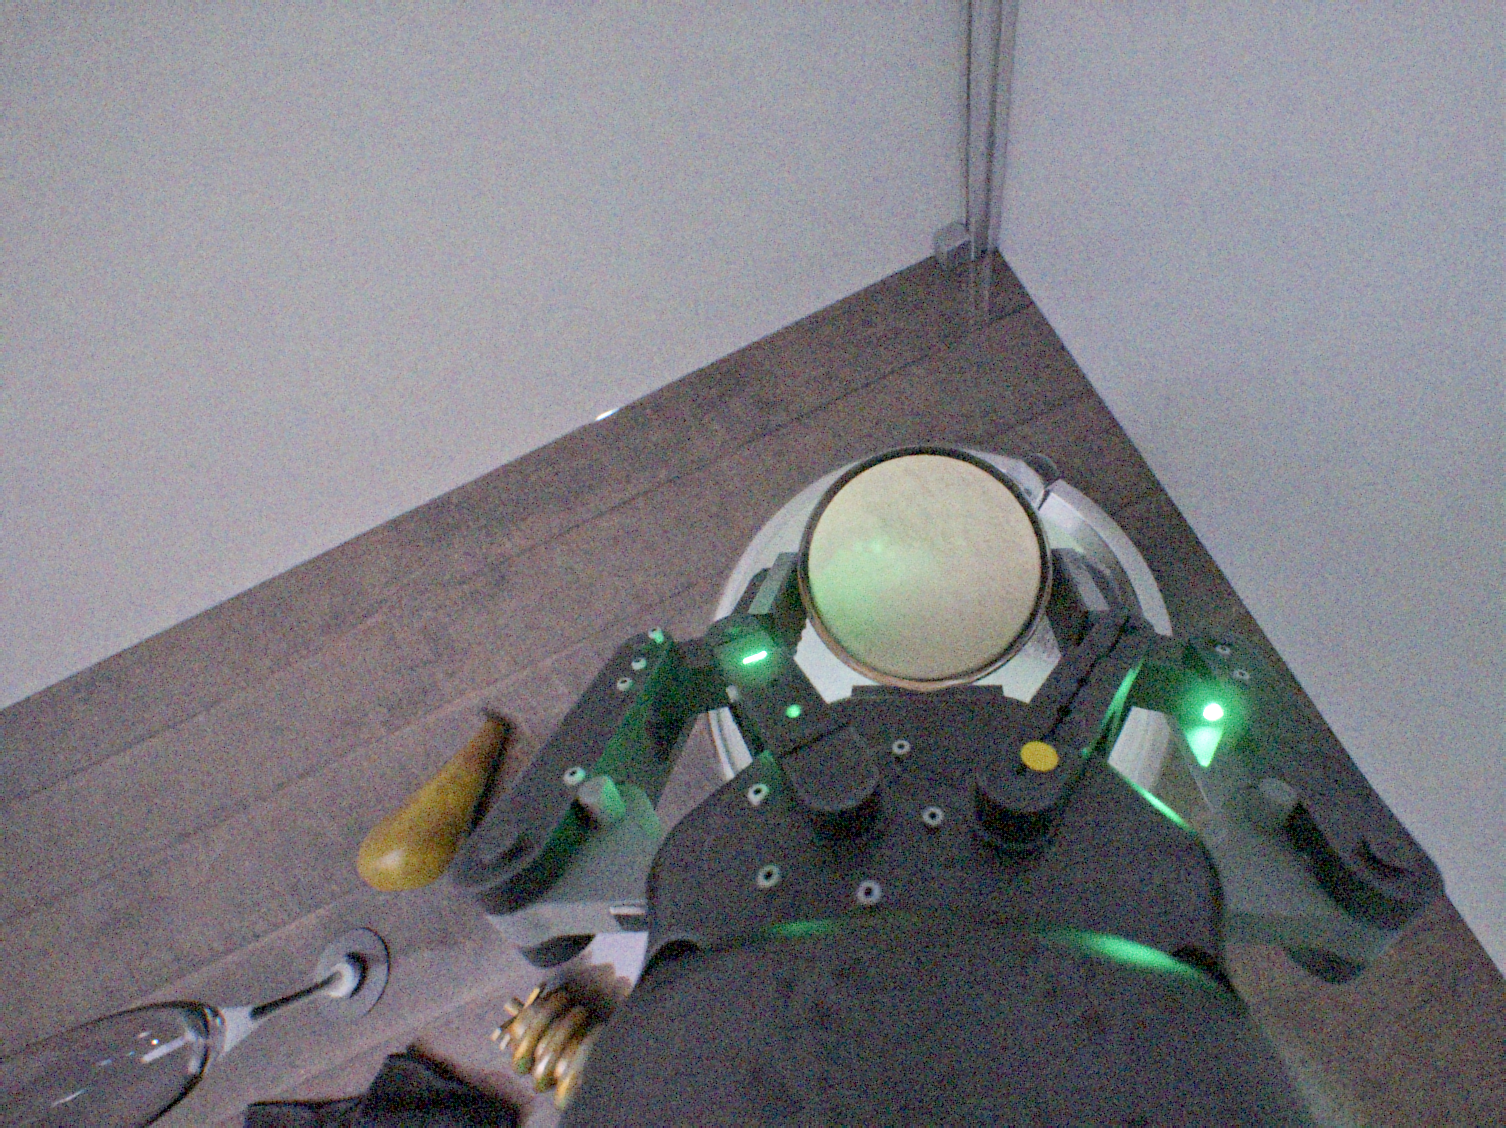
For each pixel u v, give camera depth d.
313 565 0.505
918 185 0.440
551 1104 0.368
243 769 0.460
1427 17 0.165
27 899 0.452
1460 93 0.166
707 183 0.368
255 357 0.341
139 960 0.428
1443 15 0.162
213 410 0.358
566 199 0.340
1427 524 0.240
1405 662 0.286
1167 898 0.064
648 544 0.469
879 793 0.074
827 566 0.144
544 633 0.459
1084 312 0.419
